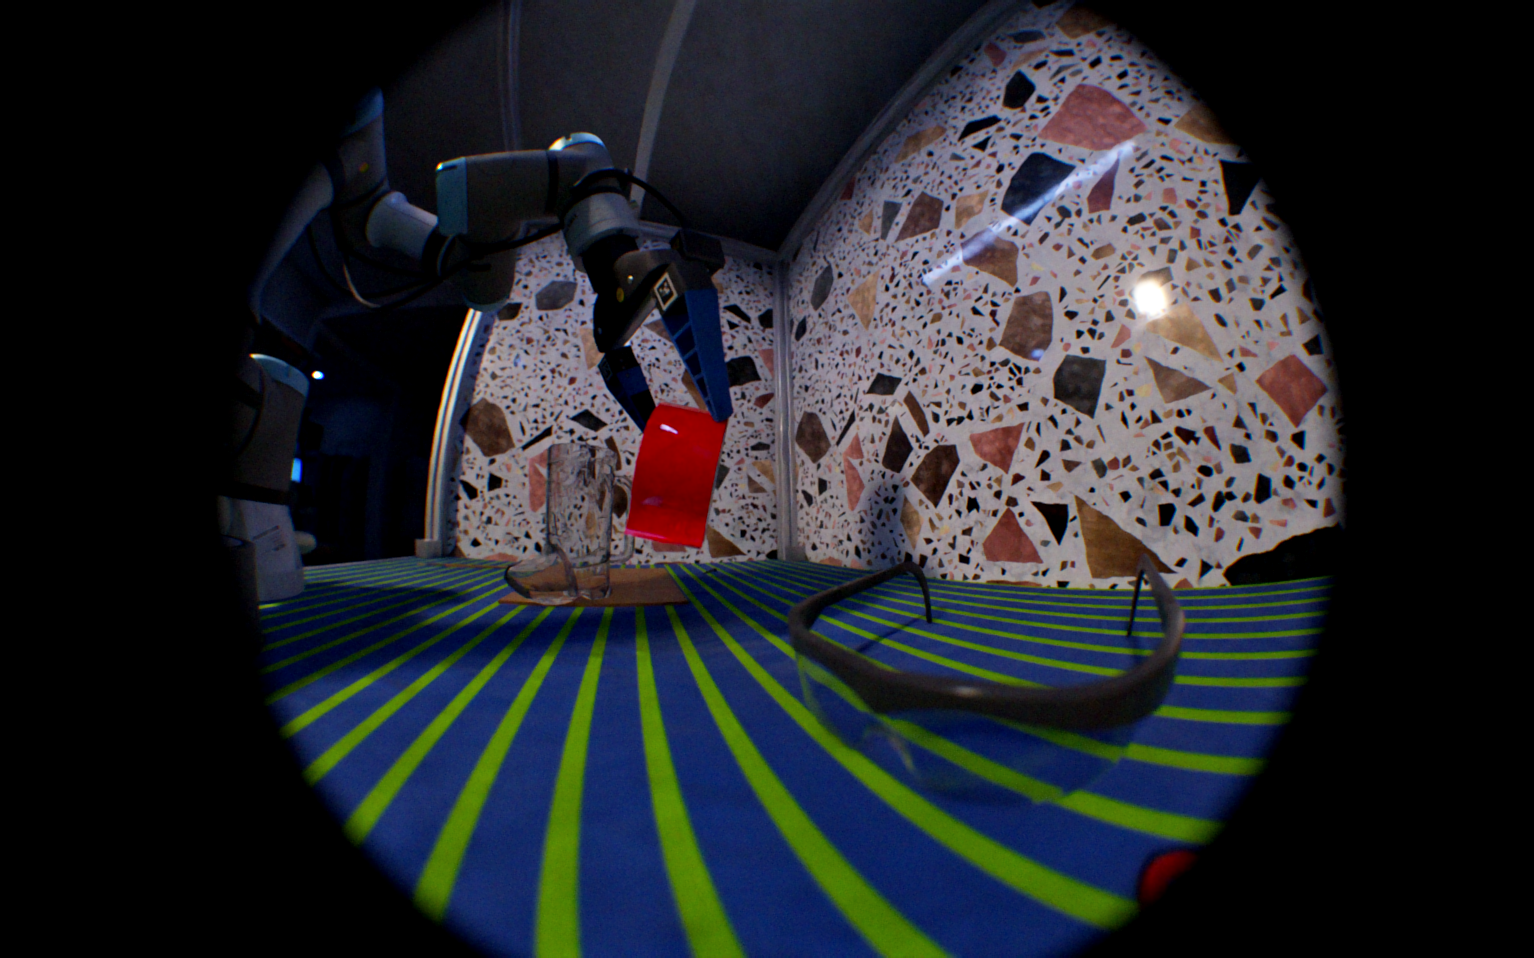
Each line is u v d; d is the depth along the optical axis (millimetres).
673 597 339
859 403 593
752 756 89
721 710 121
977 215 322
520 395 578
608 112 466
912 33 263
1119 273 174
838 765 82
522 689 107
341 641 61
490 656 129
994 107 227
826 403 698
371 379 1045
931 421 436
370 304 115
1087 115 119
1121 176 127
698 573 555
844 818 57
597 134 528
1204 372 116
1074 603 196
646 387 269
